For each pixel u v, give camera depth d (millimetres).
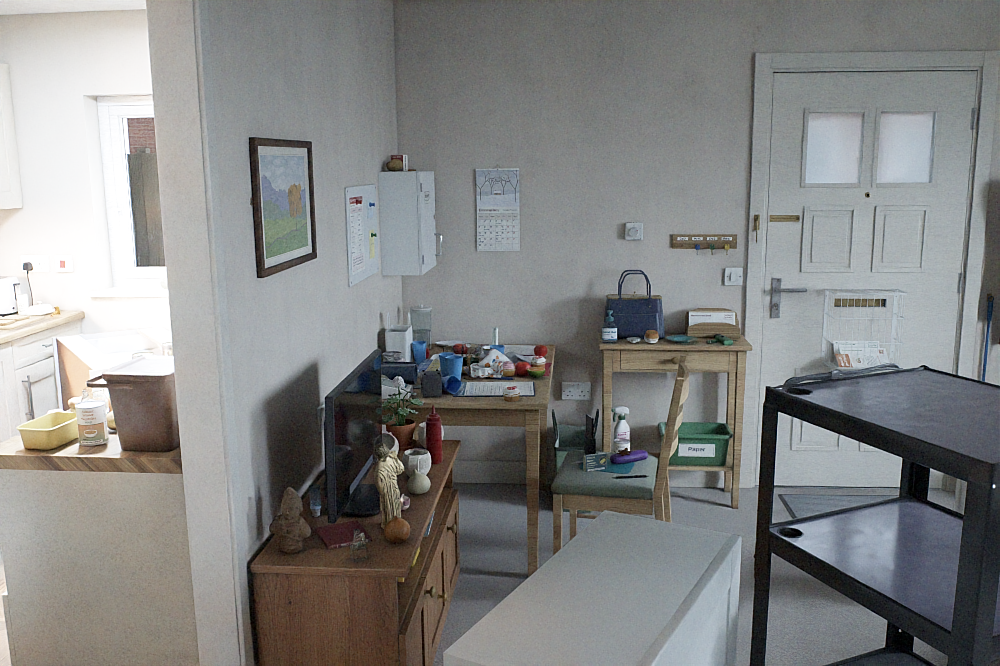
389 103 4122
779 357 4351
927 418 1999
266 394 2505
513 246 4350
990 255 4169
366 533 2493
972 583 1730
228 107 2215
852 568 2107
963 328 4229
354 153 3480
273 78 2543
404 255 3958
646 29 4113
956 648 1776
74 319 4525
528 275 4380
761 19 4060
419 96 4261
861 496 4326
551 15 4138
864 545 2233
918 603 1935
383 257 3968
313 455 2959
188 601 2330
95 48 4352
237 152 2277
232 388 2219
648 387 4435
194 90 2030
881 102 4085
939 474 4392
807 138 4140
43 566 2349
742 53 4096
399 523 2439
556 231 4327
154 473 2268
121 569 2329
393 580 2310
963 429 1915
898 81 4061
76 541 2325
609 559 1969
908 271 4211
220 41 2160
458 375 3682
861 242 4213
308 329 2897
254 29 2388
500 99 4231
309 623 2355
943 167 4115
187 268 2112
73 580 2349
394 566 2310
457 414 3419
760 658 2372
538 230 4334
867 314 4274
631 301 4196
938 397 2175
